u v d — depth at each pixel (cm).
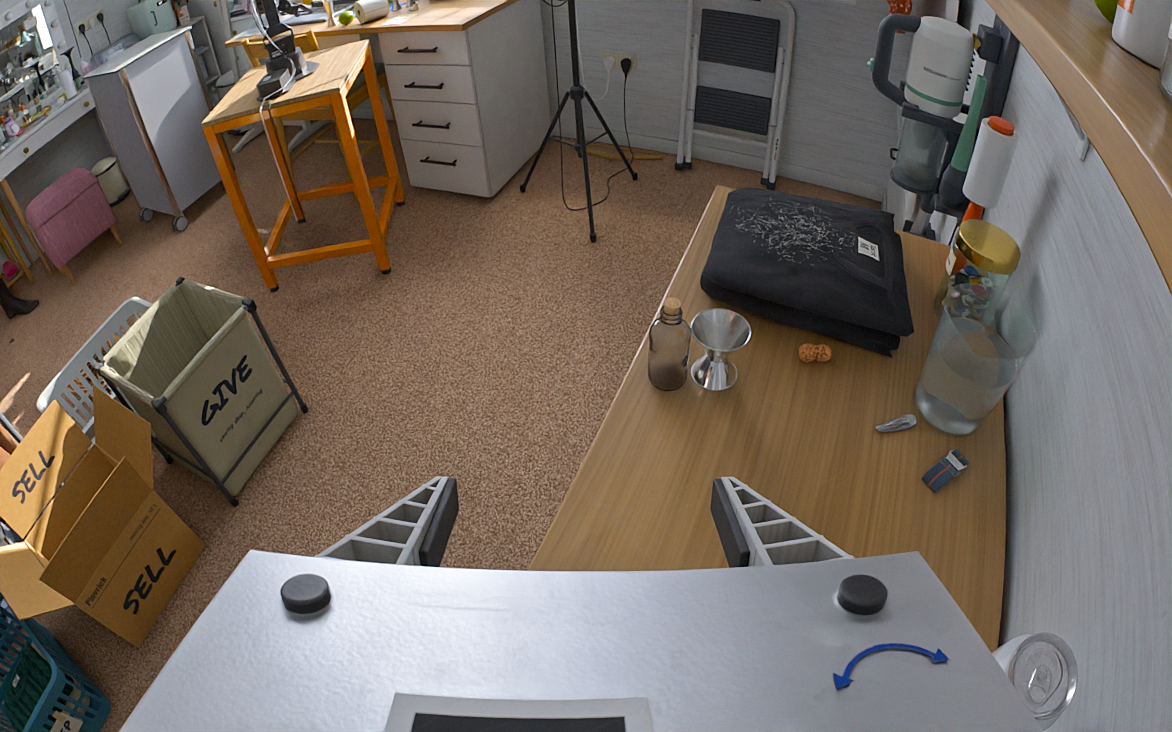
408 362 181.9
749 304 67.2
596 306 193.1
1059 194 51.6
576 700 5.2
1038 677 24.9
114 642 120.3
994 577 45.0
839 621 6.0
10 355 203.0
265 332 147.7
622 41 227.3
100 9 239.9
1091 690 25.7
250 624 5.9
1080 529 35.5
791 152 232.7
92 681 111.0
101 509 104.2
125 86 191.5
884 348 63.1
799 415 59.2
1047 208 55.2
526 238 219.2
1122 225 36.4
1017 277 63.5
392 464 157.7
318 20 210.5
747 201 75.4
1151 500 26.5
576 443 159.2
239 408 147.1
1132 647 23.2
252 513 148.4
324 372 181.3
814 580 6.8
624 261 207.2
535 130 252.2
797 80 209.5
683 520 52.6
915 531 49.4
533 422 164.5
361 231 231.1
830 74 201.6
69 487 124.5
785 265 65.6
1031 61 61.0
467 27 183.7
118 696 110.2
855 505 51.9
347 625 6.1
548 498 148.8
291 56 165.6
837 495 52.8
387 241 224.8
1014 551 46.9
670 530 52.0
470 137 216.3
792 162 235.7
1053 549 39.1
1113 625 26.3
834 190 233.8
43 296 231.1
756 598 6.6
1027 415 52.9
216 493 152.7
